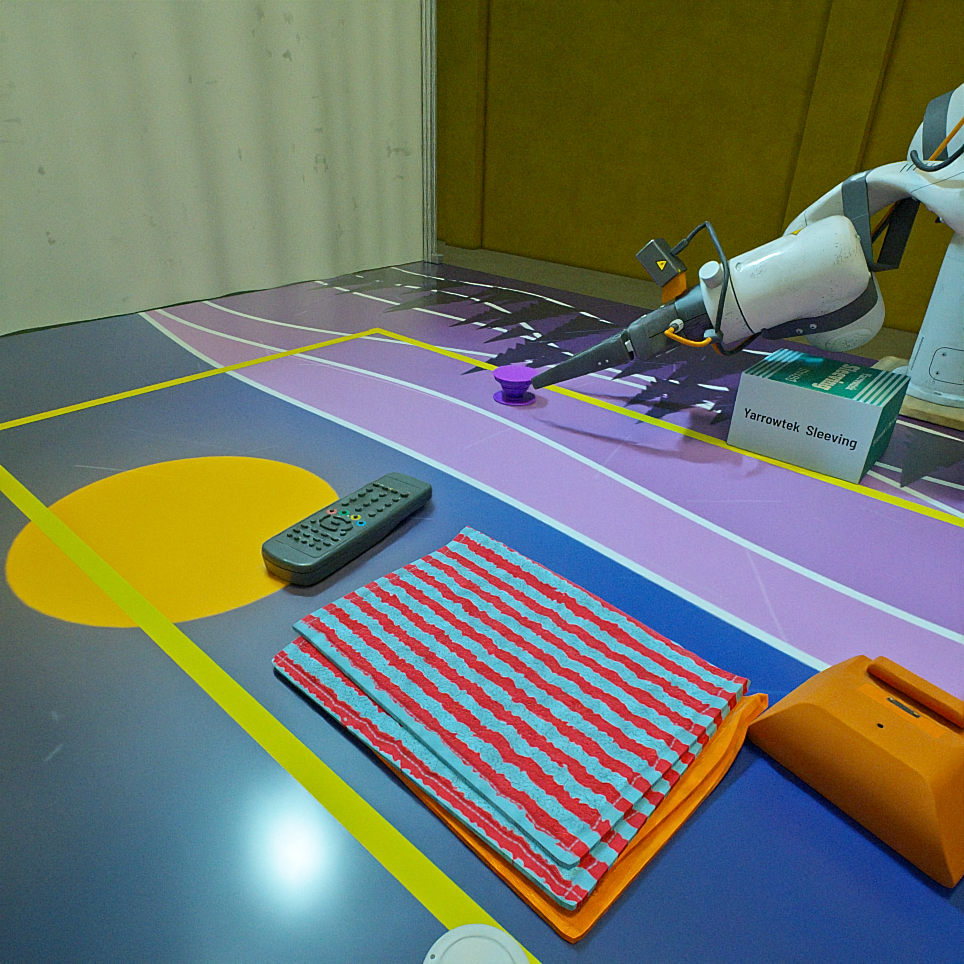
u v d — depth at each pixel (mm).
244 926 302
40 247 1008
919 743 336
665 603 504
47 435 721
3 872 320
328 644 434
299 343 1006
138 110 1036
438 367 932
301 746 385
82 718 399
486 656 428
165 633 463
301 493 629
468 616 461
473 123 5829
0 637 456
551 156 5580
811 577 536
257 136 1173
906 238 666
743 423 721
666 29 4678
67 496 614
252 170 1187
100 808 349
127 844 333
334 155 1292
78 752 378
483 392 857
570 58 5197
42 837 335
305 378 883
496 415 795
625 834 331
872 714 351
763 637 474
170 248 1141
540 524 593
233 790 360
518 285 1353
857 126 4047
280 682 427
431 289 1308
